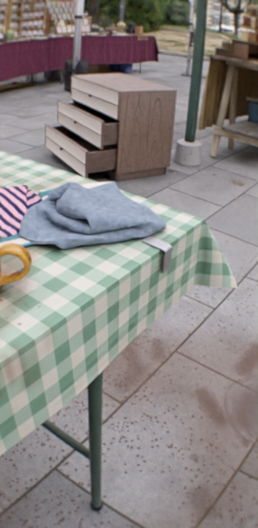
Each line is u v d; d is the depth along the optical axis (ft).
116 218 1.997
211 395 4.277
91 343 1.759
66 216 2.076
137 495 3.285
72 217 2.030
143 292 2.008
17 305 1.600
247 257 6.624
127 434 3.832
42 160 9.744
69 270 1.817
